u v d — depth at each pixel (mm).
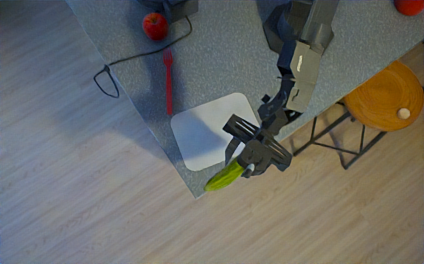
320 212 1640
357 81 859
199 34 906
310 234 1607
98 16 927
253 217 1634
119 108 1823
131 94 849
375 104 1128
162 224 1624
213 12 930
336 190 1675
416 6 881
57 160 1729
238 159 503
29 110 1821
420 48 1942
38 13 2030
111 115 1810
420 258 1569
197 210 1646
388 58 881
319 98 844
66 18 2017
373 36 904
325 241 1596
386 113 1116
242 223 1625
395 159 1726
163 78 863
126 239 1601
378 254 1575
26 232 1612
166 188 1681
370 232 1608
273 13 917
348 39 901
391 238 1599
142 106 838
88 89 1861
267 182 1690
